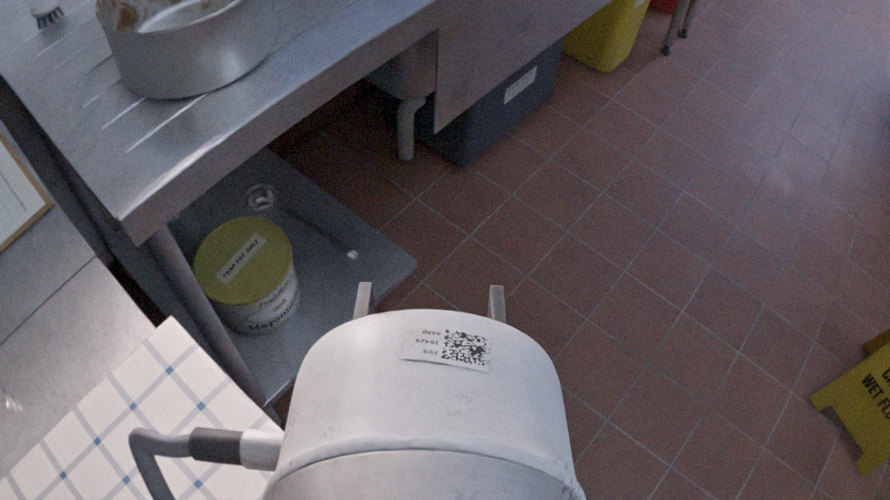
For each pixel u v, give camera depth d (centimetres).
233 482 46.8
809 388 151.5
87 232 136.9
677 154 195.8
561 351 155.0
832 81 231.5
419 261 167.3
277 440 14.9
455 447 11.3
